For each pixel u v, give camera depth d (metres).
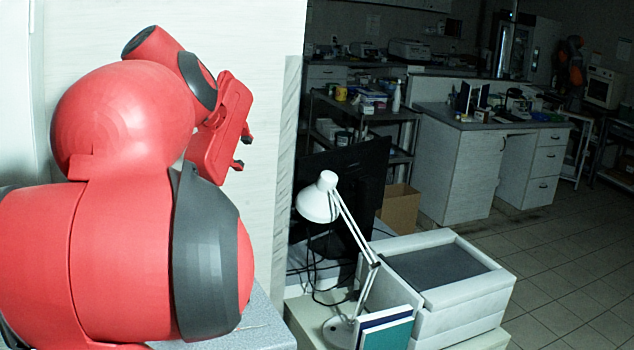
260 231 1.332
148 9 0.983
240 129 0.859
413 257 1.499
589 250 3.495
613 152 5.196
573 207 4.329
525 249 3.465
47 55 0.916
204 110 0.639
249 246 0.309
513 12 3.820
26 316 0.256
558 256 3.382
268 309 1.164
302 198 1.395
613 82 4.619
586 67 5.430
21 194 0.276
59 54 0.929
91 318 0.260
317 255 1.735
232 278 0.278
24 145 0.753
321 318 1.458
